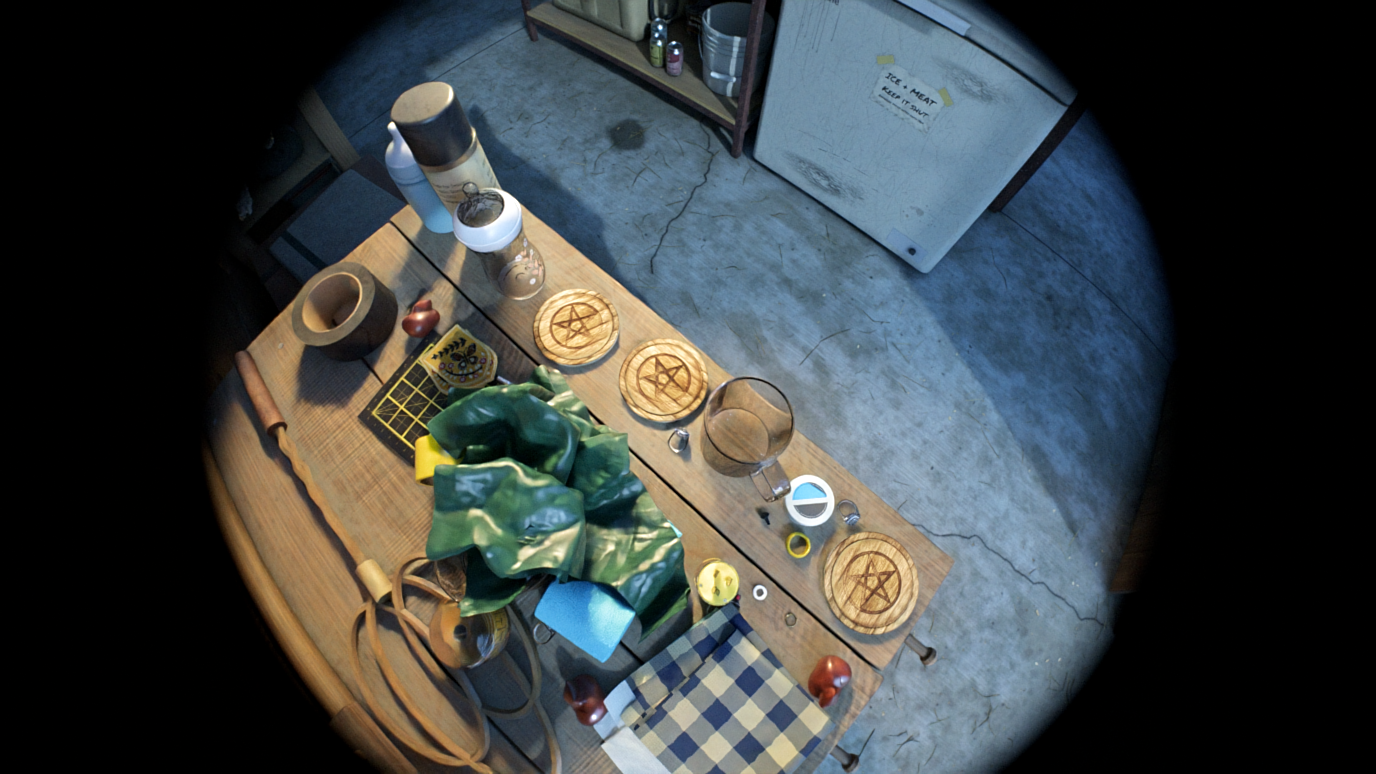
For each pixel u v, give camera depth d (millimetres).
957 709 1087
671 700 364
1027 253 1626
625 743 356
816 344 1454
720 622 388
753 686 366
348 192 1087
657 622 380
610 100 1830
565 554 321
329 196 1080
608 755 357
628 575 366
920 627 1166
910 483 1306
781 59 1260
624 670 383
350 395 462
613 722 365
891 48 1014
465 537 307
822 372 1420
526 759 353
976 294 1546
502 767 348
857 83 1158
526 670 379
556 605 350
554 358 476
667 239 1579
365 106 1831
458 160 390
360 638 379
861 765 1039
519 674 364
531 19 1852
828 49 1134
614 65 1920
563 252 531
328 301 480
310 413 453
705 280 1525
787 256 1569
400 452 440
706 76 1591
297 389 462
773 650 392
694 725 358
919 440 1352
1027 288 1567
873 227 1522
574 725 365
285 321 491
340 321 492
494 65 1919
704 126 1785
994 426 1374
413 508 424
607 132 1759
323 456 438
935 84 1009
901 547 419
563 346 481
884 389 1406
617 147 1729
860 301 1515
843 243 1597
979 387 1420
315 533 410
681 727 357
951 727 1070
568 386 470
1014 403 1404
